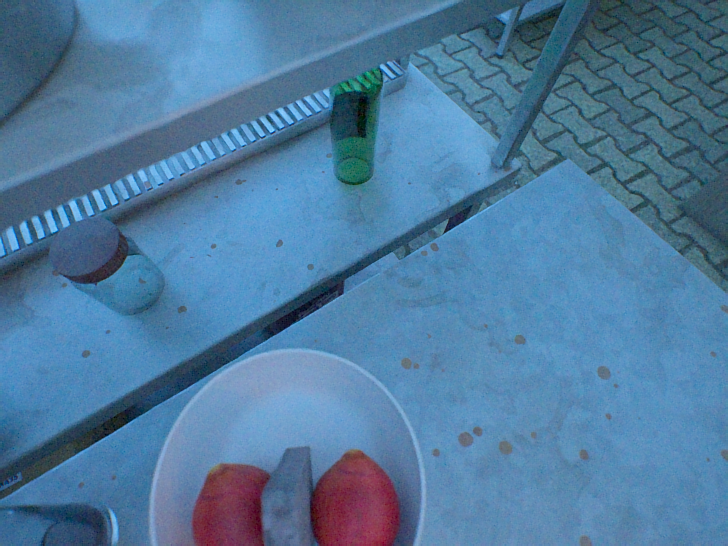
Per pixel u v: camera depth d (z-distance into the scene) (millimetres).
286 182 602
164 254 544
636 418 379
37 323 497
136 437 366
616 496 349
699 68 1930
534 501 347
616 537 335
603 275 448
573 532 337
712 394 390
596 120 1760
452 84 1856
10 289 517
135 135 220
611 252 462
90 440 803
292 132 631
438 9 275
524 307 429
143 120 220
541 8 1834
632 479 355
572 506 345
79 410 451
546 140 1706
